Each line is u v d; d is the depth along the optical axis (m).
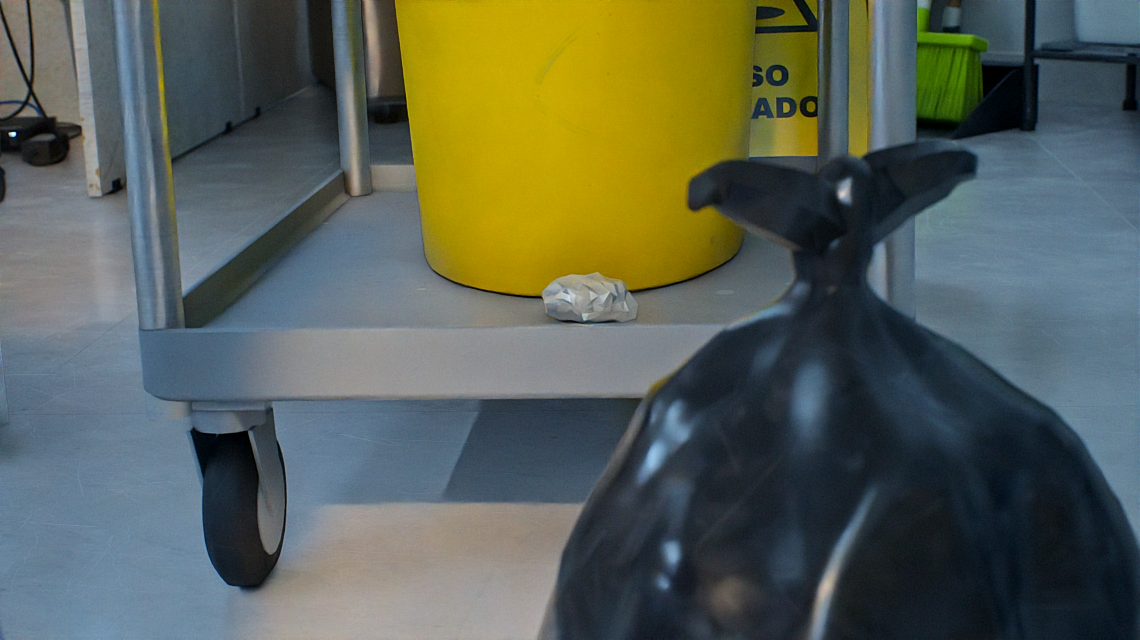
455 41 1.121
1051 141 2.711
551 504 1.225
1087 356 1.542
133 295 1.895
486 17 1.098
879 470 0.643
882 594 0.633
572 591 0.702
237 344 1.001
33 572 1.135
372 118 3.233
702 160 1.164
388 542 1.165
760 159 1.529
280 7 3.489
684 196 1.157
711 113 1.164
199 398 1.011
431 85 1.157
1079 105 3.091
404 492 1.259
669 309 1.107
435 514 1.214
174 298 1.007
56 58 3.207
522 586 1.086
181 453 1.362
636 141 1.120
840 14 1.476
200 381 1.008
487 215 1.144
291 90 3.568
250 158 2.812
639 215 1.136
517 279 1.146
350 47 1.514
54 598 1.092
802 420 0.668
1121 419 1.367
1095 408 1.397
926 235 2.063
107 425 1.440
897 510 0.638
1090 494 0.682
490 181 1.134
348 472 1.306
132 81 0.975
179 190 2.539
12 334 1.746
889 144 0.950
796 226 0.673
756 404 0.678
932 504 0.643
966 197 2.286
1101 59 2.710
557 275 1.137
